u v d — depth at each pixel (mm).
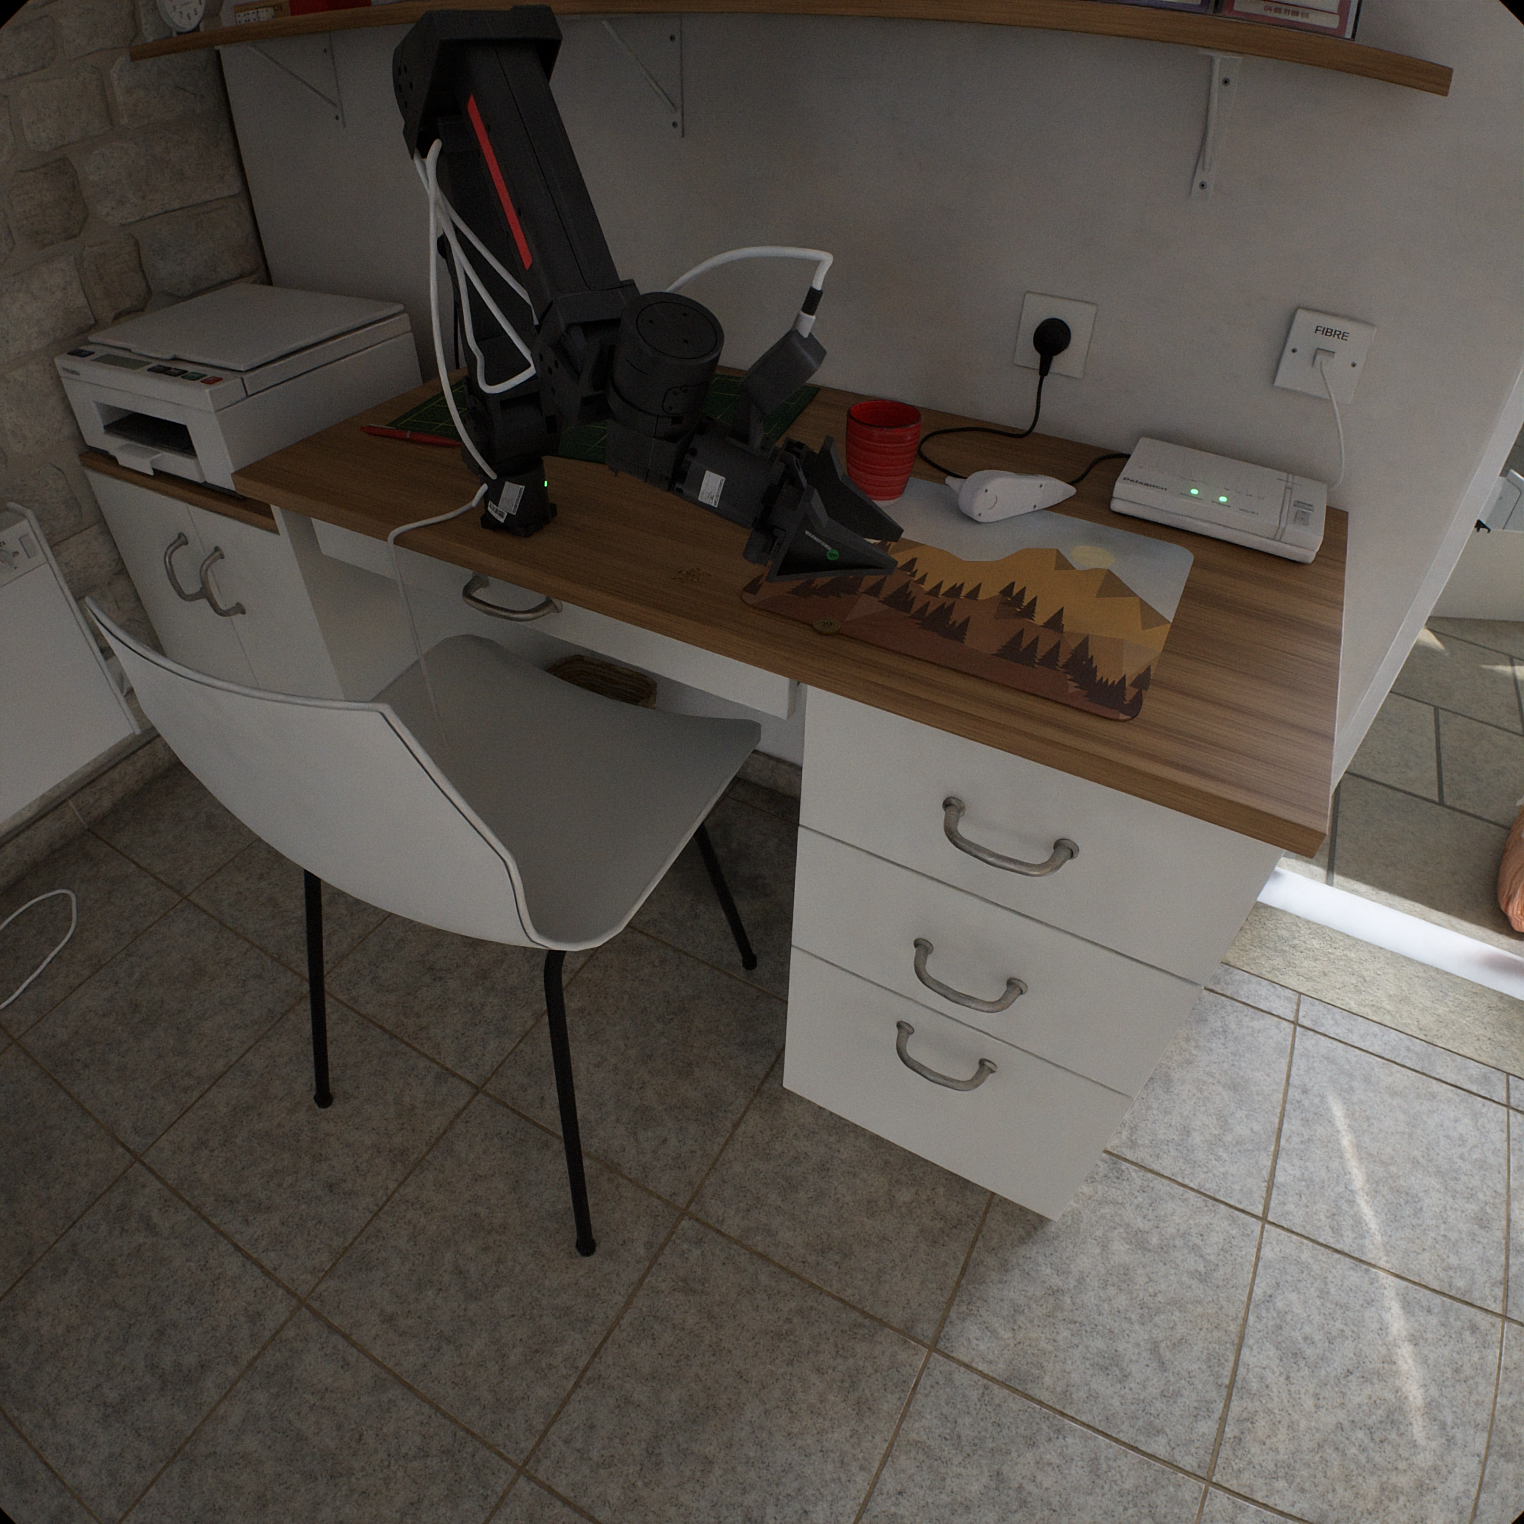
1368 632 1008
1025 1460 910
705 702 1643
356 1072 1244
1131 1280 1052
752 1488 891
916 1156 1173
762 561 544
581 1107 1216
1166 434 997
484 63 544
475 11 536
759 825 1614
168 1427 894
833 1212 1118
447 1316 1012
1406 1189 1123
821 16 901
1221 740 642
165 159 1291
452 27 528
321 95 1218
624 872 915
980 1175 1106
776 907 1477
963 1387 967
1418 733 1841
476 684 1146
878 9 692
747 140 1022
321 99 1224
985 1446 921
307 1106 1202
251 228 1482
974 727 666
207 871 1509
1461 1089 1231
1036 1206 1086
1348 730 1354
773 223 1070
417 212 1307
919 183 964
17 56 1008
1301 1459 892
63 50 1075
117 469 1285
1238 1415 933
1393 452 887
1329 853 1583
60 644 1346
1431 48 662
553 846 960
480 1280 1045
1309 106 746
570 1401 951
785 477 624
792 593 774
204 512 1226
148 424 1256
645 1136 1188
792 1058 1160
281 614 1281
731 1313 1027
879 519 627
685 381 524
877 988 975
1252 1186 1136
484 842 653
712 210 1096
